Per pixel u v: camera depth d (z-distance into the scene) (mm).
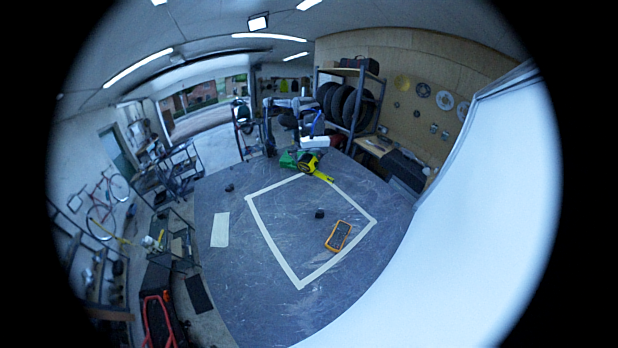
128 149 985
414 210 671
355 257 500
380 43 753
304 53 2440
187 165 1357
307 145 371
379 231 601
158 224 573
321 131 407
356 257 500
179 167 1356
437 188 476
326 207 738
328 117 1449
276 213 692
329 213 706
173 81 1515
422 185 755
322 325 249
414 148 1130
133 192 1090
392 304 157
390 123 1286
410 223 614
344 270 454
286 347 156
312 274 445
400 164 948
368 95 1115
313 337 192
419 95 772
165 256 690
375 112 1417
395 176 1006
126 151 929
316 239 584
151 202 1246
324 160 1113
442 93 526
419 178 809
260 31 1009
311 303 336
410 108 960
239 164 1026
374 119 1436
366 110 1414
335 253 524
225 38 923
